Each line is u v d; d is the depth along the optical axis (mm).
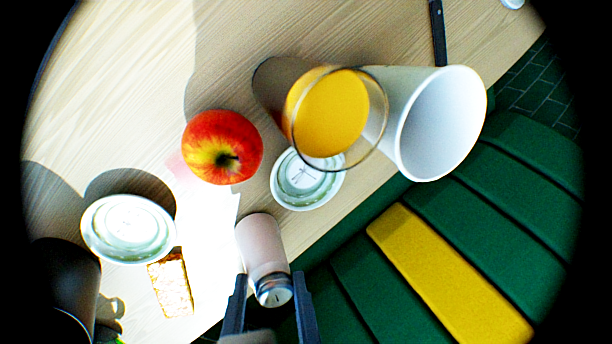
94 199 237
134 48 194
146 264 280
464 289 592
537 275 516
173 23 196
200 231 301
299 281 243
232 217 308
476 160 748
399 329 620
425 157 219
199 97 232
